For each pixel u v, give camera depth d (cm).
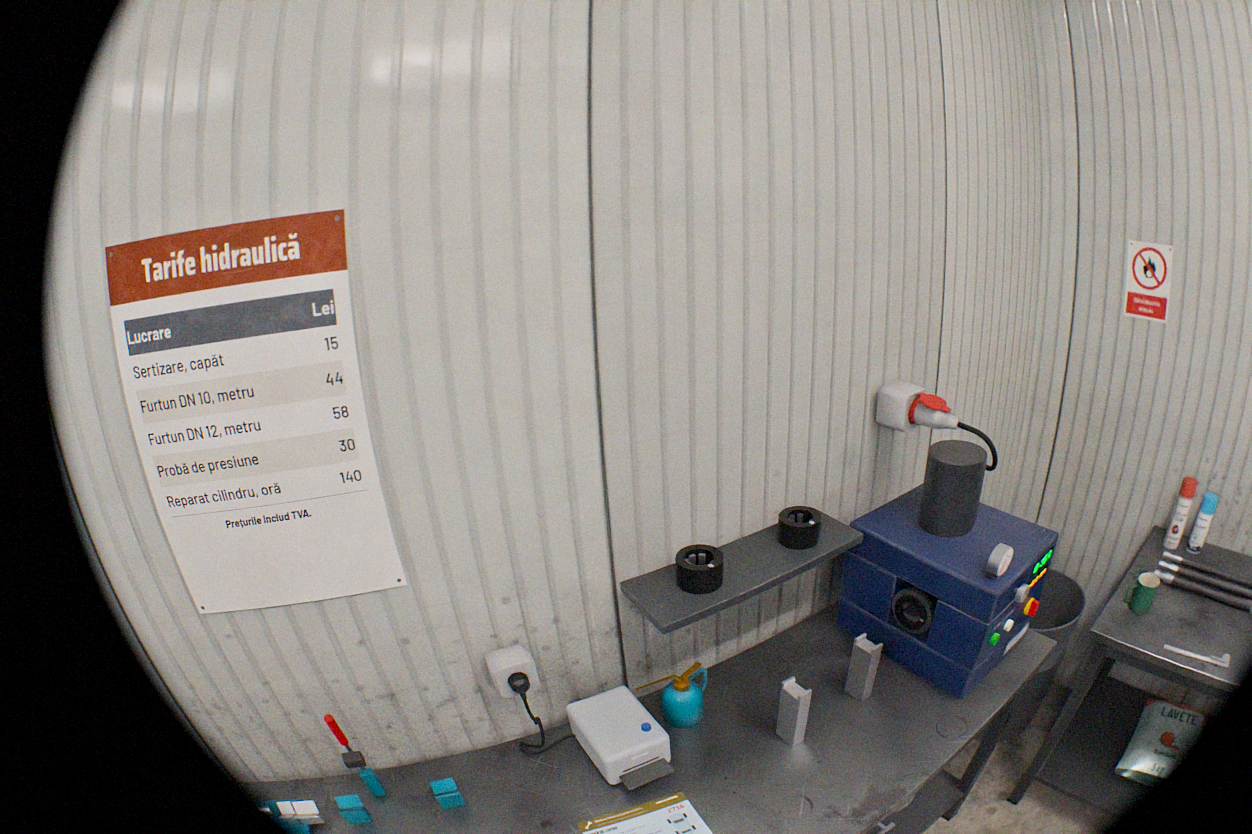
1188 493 130.2
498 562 92.8
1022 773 138.7
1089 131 163.8
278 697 68.8
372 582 79.5
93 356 48.8
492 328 87.4
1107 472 170.1
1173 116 134.4
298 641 71.9
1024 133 171.7
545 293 91.4
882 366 141.2
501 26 79.5
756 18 105.0
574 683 105.3
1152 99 139.8
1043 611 179.8
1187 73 125.6
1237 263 122.5
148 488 55.7
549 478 96.4
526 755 91.0
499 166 83.9
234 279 62.8
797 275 120.4
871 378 139.5
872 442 144.2
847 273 128.8
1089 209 169.5
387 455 80.1
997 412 184.9
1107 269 166.5
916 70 134.0
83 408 47.6
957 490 114.3
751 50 105.6
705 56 100.3
